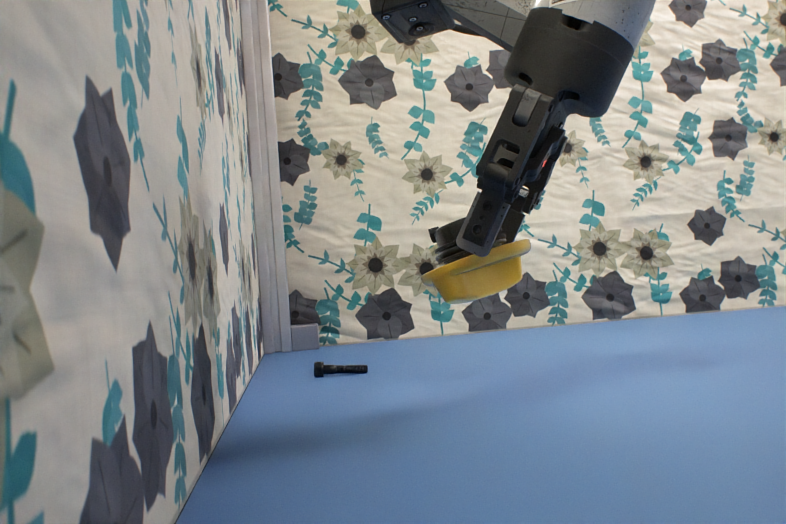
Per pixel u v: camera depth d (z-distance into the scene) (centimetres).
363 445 41.9
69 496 17.8
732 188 115.8
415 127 109.2
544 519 27.5
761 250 116.1
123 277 24.7
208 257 47.9
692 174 114.9
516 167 41.9
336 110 107.7
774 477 30.5
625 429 41.0
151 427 27.3
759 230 116.1
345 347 102.1
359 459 38.7
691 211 114.7
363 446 41.6
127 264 25.4
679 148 114.8
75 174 20.1
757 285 115.7
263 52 102.6
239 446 44.0
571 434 40.7
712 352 69.4
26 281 16.0
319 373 72.2
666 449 36.1
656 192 114.0
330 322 106.4
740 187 116.0
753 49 117.2
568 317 111.3
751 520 25.9
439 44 110.2
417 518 28.7
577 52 44.4
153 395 28.1
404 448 40.4
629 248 113.1
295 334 102.0
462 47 110.6
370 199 107.9
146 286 28.2
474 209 44.4
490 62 111.2
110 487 21.3
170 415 31.2
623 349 76.7
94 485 19.8
